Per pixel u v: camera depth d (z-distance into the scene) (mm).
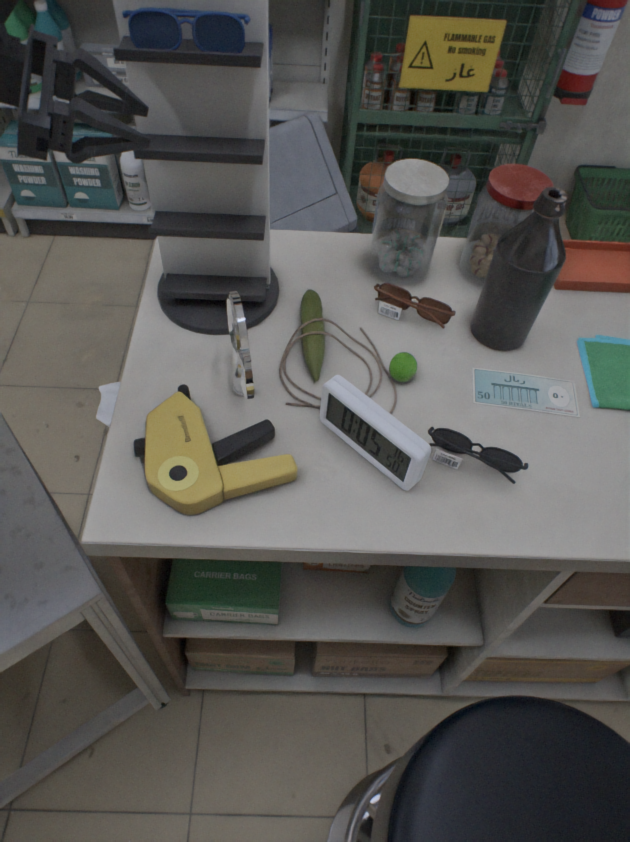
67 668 1541
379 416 775
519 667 1353
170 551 769
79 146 574
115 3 671
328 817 1382
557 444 866
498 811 700
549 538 781
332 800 1401
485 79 1908
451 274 1066
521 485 825
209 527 771
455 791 710
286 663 1360
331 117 2411
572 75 2115
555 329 998
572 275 1071
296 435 857
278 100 2163
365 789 1143
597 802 711
